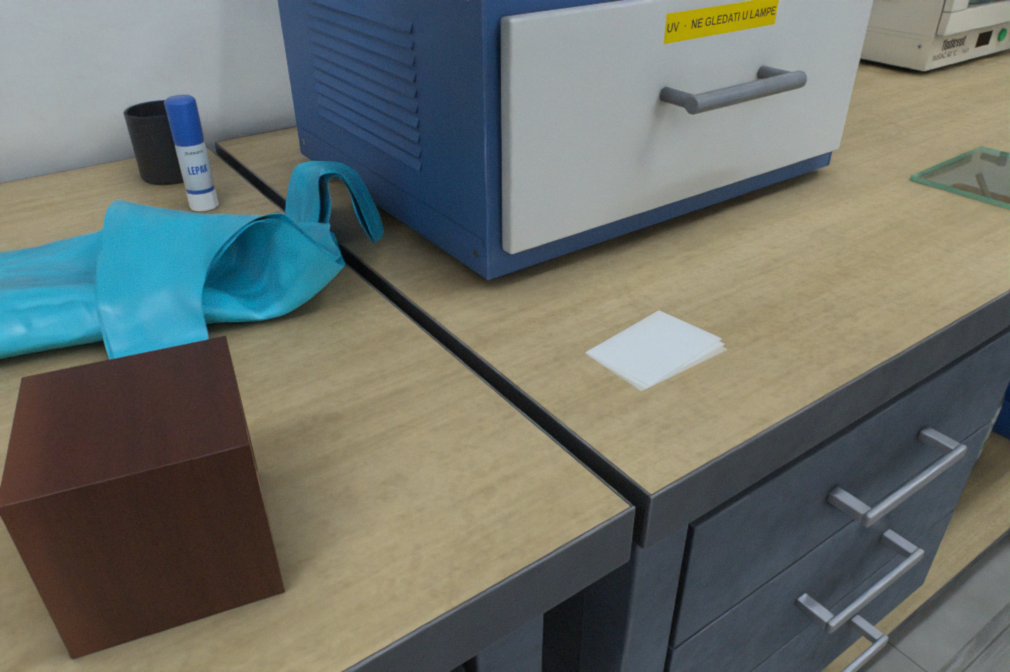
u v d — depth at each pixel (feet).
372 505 1.227
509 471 1.292
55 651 1.007
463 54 1.591
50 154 2.530
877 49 3.607
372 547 1.153
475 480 1.274
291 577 1.106
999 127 2.853
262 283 1.746
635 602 1.590
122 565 0.952
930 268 1.903
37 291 1.578
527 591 1.142
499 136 1.649
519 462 1.311
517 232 1.738
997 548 4.961
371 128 2.052
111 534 0.924
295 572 1.114
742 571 1.855
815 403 1.445
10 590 1.091
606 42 1.648
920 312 1.723
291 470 1.298
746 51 1.919
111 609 0.979
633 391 1.480
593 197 1.831
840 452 1.887
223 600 1.045
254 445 1.354
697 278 1.868
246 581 1.044
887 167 2.505
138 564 0.961
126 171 2.528
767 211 2.209
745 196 2.306
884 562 2.535
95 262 1.906
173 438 0.947
